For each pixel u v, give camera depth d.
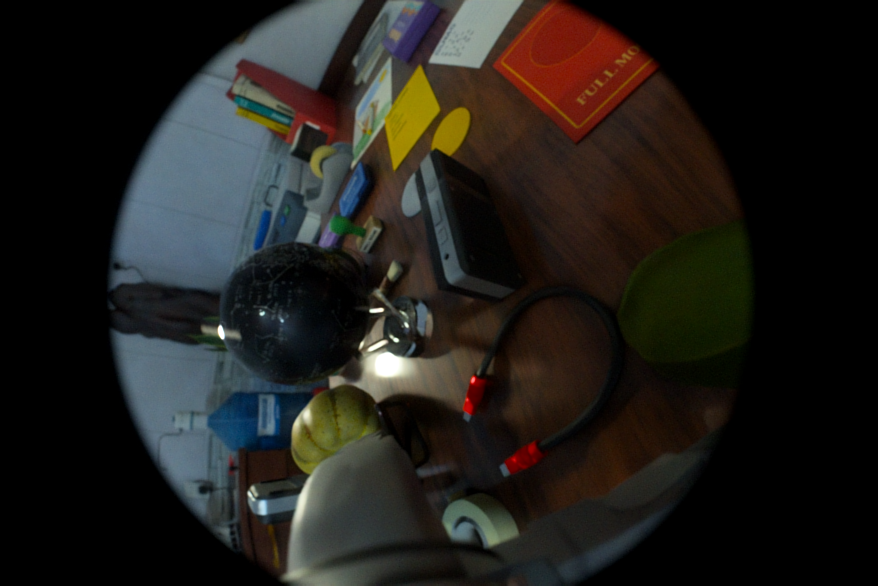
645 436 0.124
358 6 0.704
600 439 0.141
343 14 0.713
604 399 0.140
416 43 0.423
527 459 0.159
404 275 0.324
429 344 0.267
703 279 0.077
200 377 1.345
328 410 0.256
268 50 0.732
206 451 1.168
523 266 0.200
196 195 1.020
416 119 0.369
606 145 0.165
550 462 0.159
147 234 1.065
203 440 1.191
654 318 0.089
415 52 0.429
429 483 0.233
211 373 1.387
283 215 0.861
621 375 0.139
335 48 0.789
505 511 0.171
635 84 0.150
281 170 1.055
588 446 0.145
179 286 1.354
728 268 0.071
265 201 1.036
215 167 0.963
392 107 0.444
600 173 0.166
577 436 0.150
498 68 0.255
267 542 0.803
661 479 0.059
